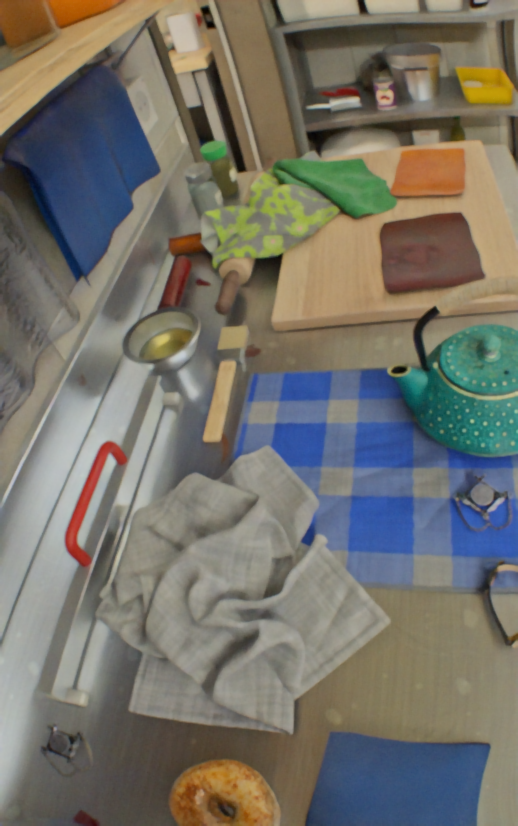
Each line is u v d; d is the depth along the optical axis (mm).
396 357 676
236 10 1658
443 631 463
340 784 385
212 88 1989
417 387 561
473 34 1919
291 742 434
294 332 751
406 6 1642
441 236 768
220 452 648
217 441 655
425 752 386
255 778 396
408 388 565
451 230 770
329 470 593
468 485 543
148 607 520
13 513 589
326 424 634
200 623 471
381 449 594
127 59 857
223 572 512
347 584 508
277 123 1986
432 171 884
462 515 523
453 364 540
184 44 1941
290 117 1976
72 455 692
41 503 633
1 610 561
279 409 665
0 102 277
